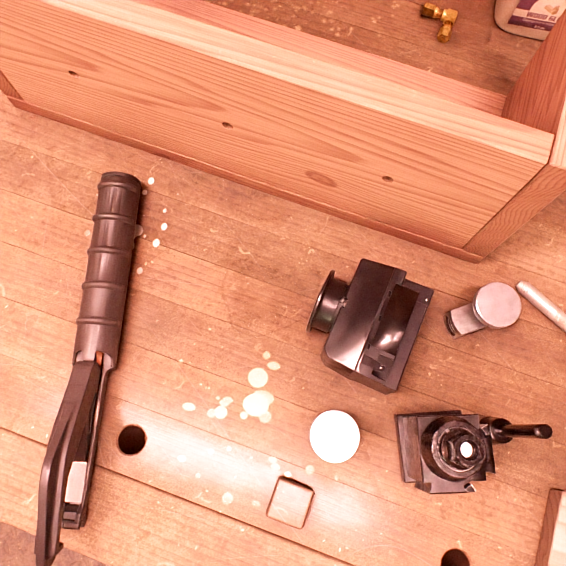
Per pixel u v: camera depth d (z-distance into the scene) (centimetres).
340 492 38.4
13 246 42.8
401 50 47.8
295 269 42.6
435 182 33.4
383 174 34.7
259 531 37.8
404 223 40.4
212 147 39.8
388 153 32.2
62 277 42.2
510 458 39.2
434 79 45.0
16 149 44.9
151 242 43.0
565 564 35.7
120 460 38.8
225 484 38.5
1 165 44.6
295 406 39.9
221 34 29.5
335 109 29.9
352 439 33.1
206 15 46.4
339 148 33.6
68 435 33.9
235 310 41.7
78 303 41.7
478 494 38.5
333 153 34.4
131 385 40.2
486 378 40.6
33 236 43.0
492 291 37.7
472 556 37.5
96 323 38.3
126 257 40.5
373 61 45.4
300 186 40.7
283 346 41.0
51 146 45.1
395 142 30.8
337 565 37.2
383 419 39.7
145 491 38.3
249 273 42.5
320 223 43.6
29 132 45.4
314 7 48.9
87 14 29.8
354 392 40.2
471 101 44.5
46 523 32.0
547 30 46.8
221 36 29.5
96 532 37.6
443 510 38.2
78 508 36.3
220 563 37.2
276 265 42.6
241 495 38.3
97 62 34.2
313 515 38.0
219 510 38.0
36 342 40.9
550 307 41.0
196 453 39.0
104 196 40.9
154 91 35.1
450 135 28.5
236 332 41.2
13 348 40.8
